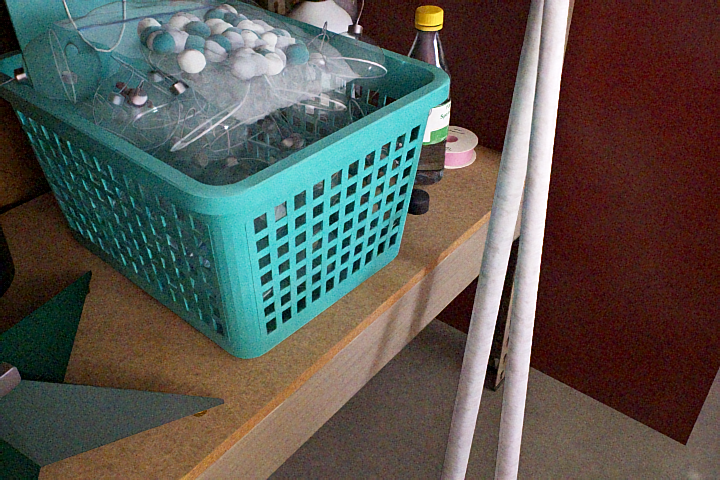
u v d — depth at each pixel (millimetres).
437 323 1298
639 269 974
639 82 841
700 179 854
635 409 1111
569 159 956
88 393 580
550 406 1144
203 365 657
